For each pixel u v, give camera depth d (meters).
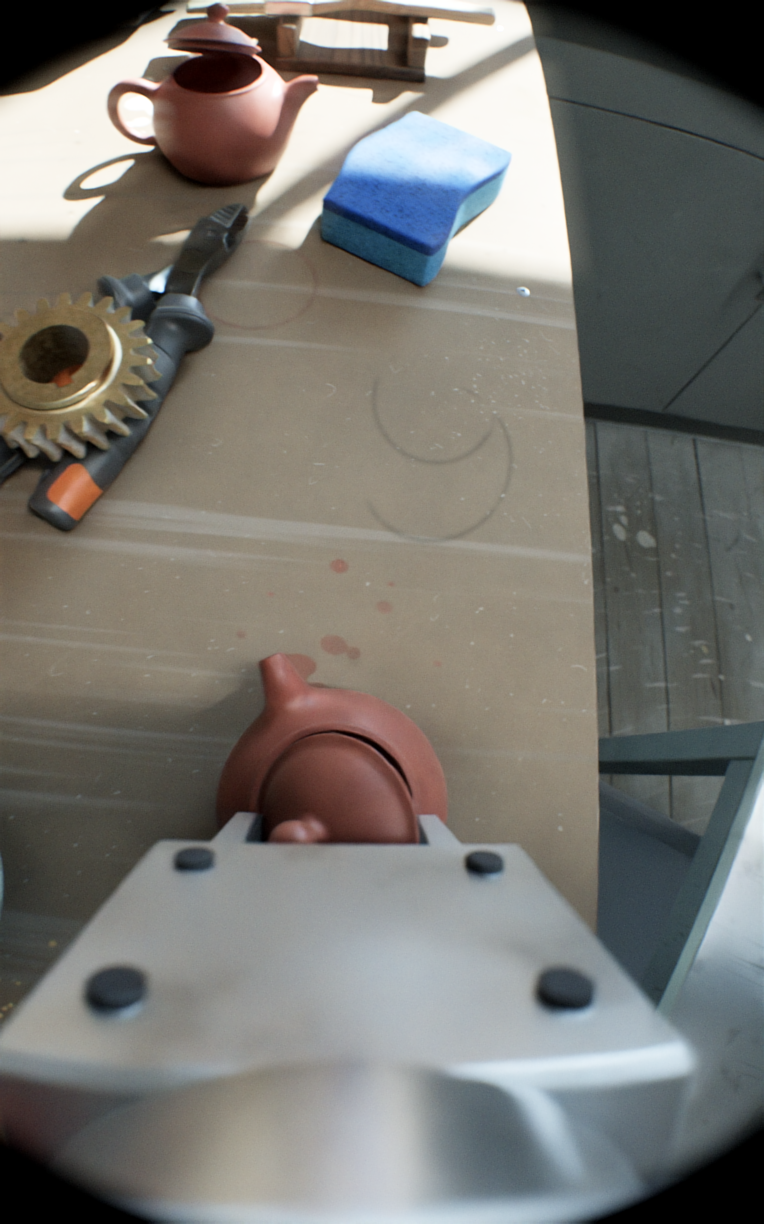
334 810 0.142
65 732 0.215
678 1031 0.345
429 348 0.275
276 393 0.262
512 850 0.093
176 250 0.280
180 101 0.251
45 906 0.198
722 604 1.248
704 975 0.356
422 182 0.271
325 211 0.269
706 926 0.366
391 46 0.333
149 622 0.229
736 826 0.395
